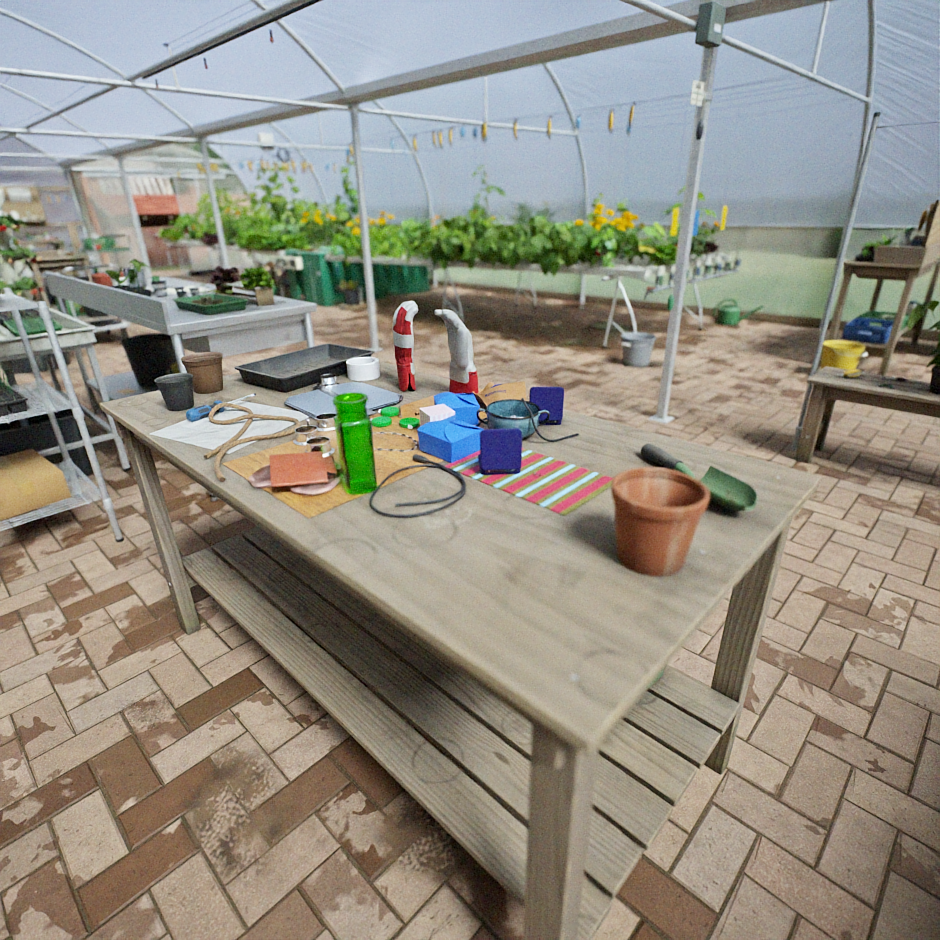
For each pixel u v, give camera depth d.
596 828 1.022
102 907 1.146
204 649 1.813
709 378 4.417
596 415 3.713
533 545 0.875
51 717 1.582
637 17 2.903
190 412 1.398
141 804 1.344
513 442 1.068
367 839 1.258
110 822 1.306
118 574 2.197
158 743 1.497
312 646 1.461
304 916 1.124
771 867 1.190
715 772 1.387
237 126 5.873
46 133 5.586
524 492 1.030
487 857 0.981
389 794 1.354
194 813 1.320
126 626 1.922
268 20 2.502
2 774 1.424
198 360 1.665
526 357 5.135
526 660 0.655
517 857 0.980
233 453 1.229
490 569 0.820
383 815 1.308
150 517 1.701
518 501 1.004
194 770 1.422
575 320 6.678
